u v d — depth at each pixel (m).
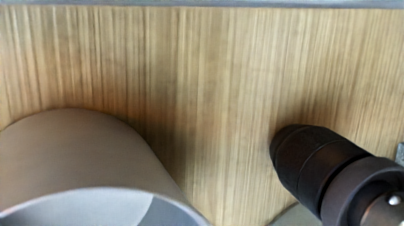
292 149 0.203
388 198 0.161
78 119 0.166
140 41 0.183
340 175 0.171
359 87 0.246
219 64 0.203
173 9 0.183
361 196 0.170
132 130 0.187
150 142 0.205
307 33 0.216
